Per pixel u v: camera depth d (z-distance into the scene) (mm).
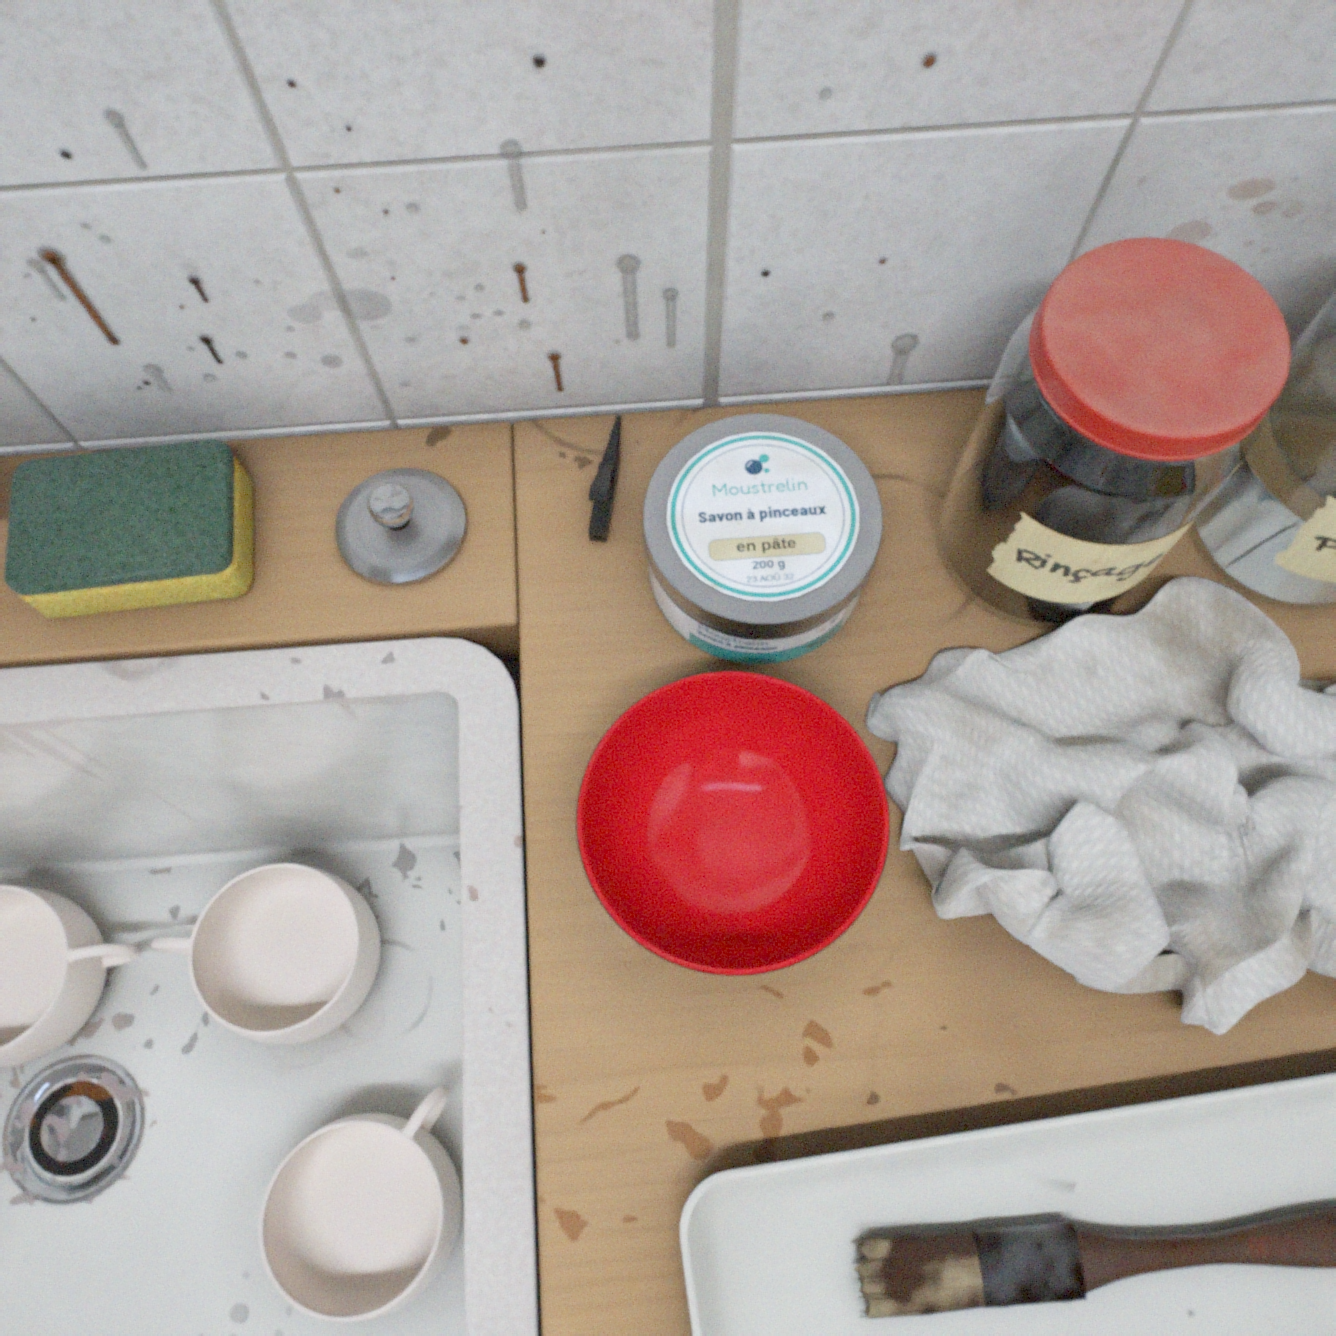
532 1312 408
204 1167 654
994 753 453
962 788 456
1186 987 428
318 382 501
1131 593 503
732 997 443
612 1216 416
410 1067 672
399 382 505
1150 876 453
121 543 479
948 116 390
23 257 418
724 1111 428
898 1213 413
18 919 695
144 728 508
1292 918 412
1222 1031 422
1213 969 410
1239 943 416
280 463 529
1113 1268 396
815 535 457
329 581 507
